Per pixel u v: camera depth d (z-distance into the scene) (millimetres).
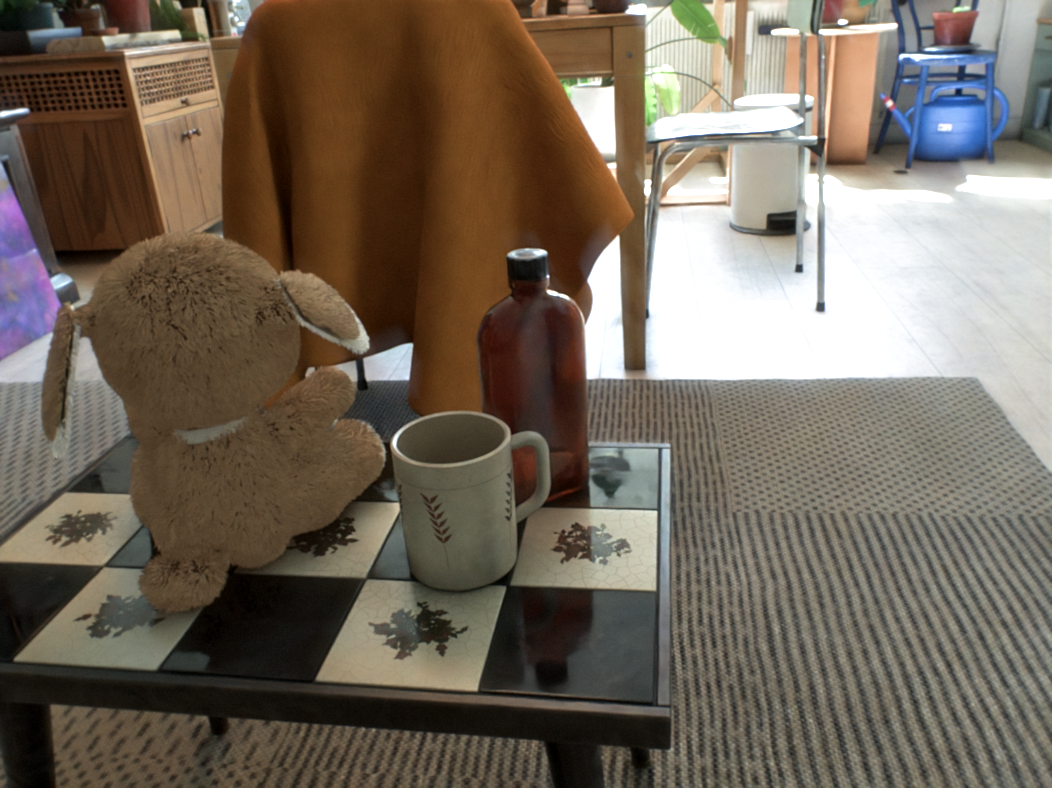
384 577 653
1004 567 1249
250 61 1289
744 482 1503
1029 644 1104
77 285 2912
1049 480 1452
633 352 1980
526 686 541
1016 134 4365
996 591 1202
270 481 658
